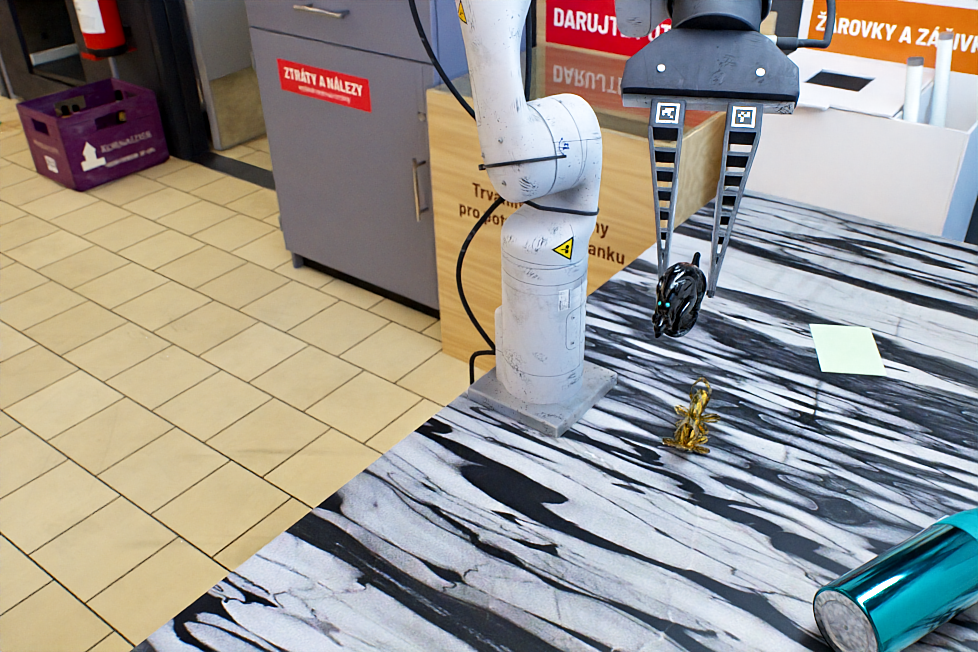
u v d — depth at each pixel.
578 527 0.865
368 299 2.665
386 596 0.799
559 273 0.913
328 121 2.392
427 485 0.919
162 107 3.536
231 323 2.568
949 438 0.964
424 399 2.246
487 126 0.851
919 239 1.350
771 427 0.986
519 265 0.918
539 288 0.921
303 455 2.076
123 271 2.844
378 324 2.547
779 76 0.610
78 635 1.661
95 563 1.810
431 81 2.104
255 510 1.928
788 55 1.895
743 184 0.601
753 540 0.846
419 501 0.900
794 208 1.450
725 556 0.830
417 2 2.024
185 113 3.552
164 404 2.252
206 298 2.690
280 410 2.221
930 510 0.874
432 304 2.468
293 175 2.592
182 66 3.461
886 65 1.826
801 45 0.628
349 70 2.256
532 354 0.968
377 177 2.372
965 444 0.955
